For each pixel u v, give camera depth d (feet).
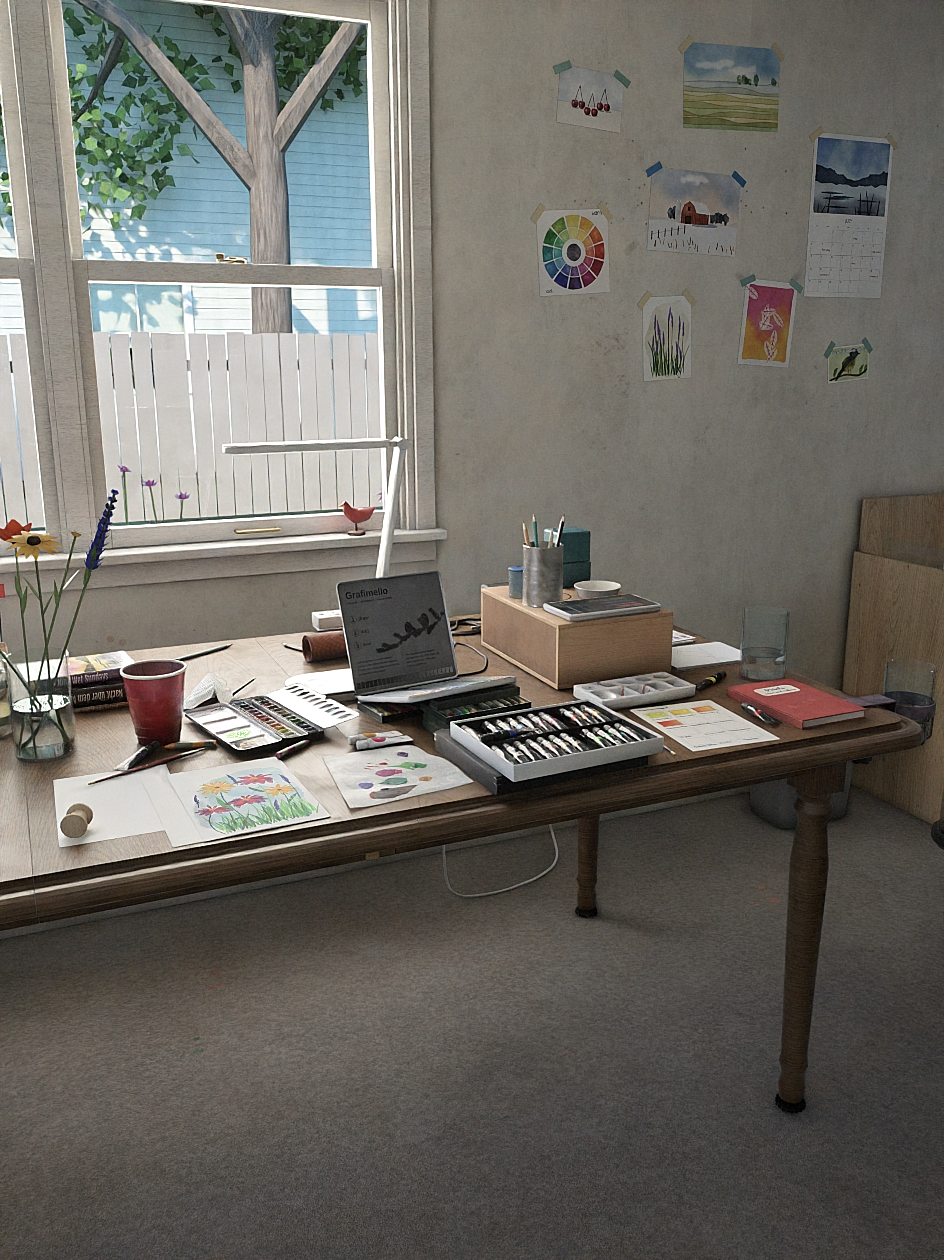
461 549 9.165
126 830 4.385
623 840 9.959
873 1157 6.030
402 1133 6.229
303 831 4.408
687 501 9.978
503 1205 5.700
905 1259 5.352
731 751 5.232
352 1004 7.465
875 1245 5.436
